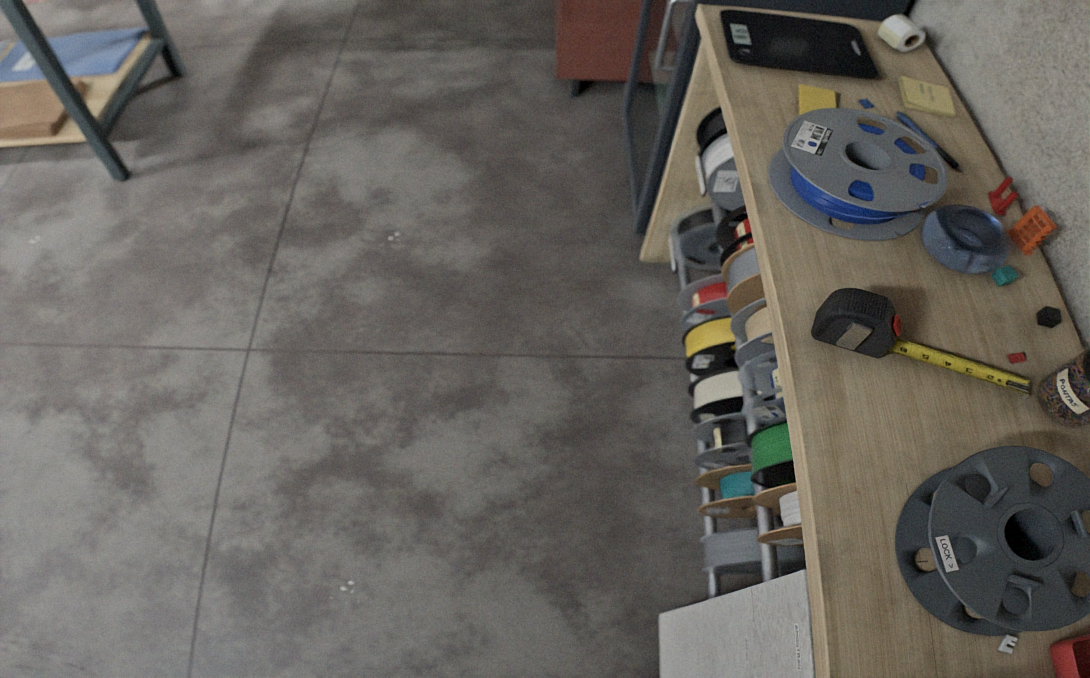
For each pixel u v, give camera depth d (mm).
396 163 1986
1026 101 860
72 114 1665
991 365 725
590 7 1816
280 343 1664
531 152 2019
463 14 2412
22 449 1492
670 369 1649
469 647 1307
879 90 976
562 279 1779
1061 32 765
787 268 787
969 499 575
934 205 851
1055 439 676
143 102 2146
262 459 1507
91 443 1509
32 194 1924
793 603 653
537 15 2415
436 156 2003
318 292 1744
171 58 2125
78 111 1656
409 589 1367
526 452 1533
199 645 1282
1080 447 671
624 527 1447
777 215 830
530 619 1340
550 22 2391
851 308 672
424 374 1629
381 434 1547
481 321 1708
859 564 608
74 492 1443
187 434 1531
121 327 1678
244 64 2248
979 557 546
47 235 1837
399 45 2301
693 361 1377
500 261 1805
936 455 667
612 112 2124
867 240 813
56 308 1705
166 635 1289
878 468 660
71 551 1370
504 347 1672
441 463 1515
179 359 1634
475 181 1952
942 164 802
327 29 2358
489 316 1716
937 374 717
